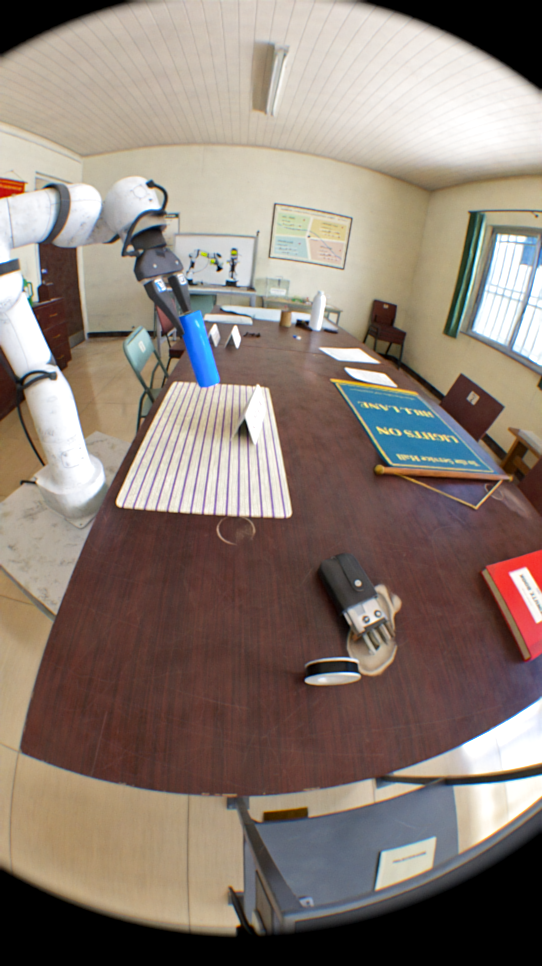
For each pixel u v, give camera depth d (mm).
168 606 353
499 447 2249
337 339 1742
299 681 286
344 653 315
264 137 2196
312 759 209
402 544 466
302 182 2799
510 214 1512
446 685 264
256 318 2031
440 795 290
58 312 2530
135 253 337
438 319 3137
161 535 447
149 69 798
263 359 1201
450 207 2364
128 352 1165
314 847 240
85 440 731
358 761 202
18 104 682
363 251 3383
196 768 196
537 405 1765
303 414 820
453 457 718
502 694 232
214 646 316
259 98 1340
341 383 1064
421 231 3070
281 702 265
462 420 1219
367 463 655
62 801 384
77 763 173
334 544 461
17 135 1107
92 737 203
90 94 958
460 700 243
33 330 408
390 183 2666
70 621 310
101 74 715
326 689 277
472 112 668
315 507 527
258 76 989
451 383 3001
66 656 272
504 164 1117
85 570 376
